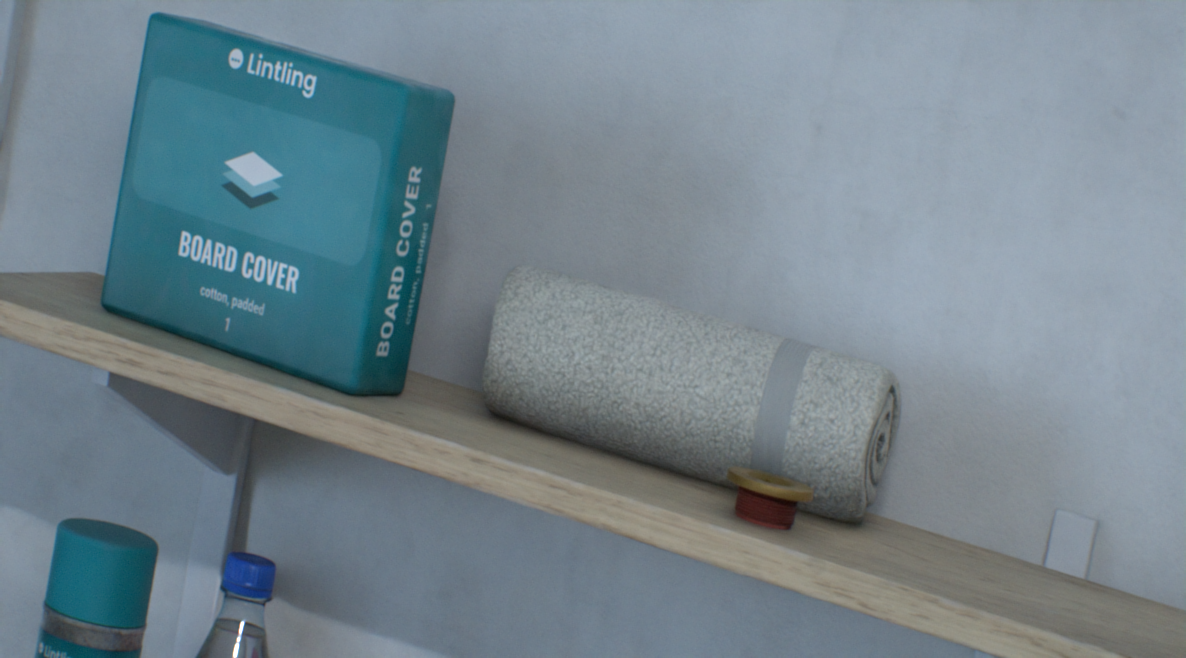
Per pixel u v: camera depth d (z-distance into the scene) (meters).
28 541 2.142
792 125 1.953
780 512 1.772
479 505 2.029
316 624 2.070
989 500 1.914
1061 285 1.897
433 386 1.983
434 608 2.041
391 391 1.894
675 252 1.980
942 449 1.924
